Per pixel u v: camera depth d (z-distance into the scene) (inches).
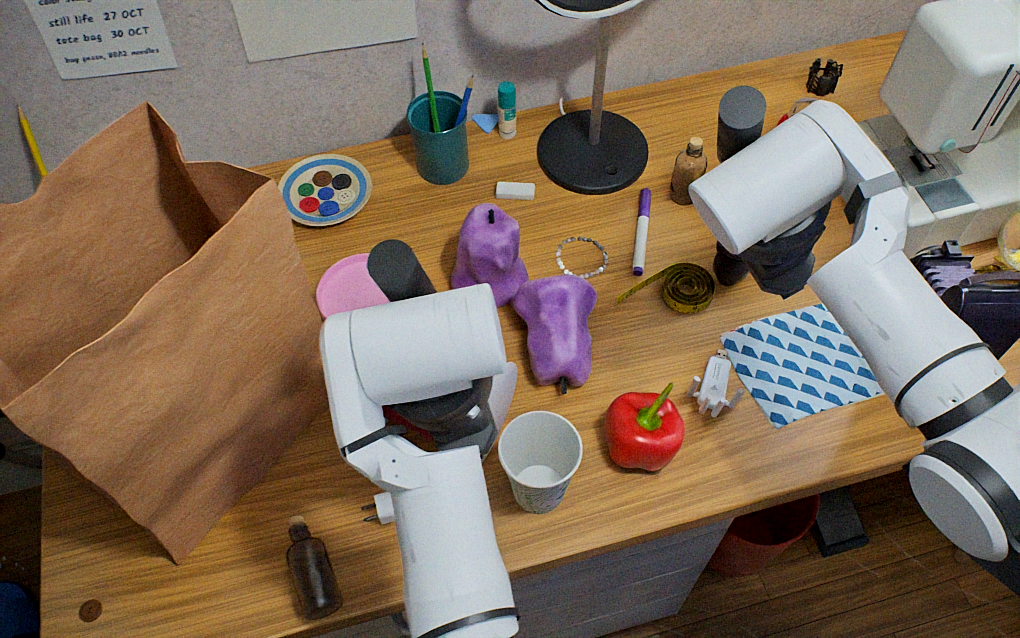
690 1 46.22
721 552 59.48
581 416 37.83
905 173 40.84
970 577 62.94
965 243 42.11
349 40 42.11
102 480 27.67
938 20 34.92
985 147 41.68
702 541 44.43
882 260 23.61
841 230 43.26
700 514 35.34
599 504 35.62
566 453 34.37
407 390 23.48
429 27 42.99
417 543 22.19
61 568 34.45
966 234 41.36
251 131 45.31
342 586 33.92
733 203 24.70
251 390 32.14
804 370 38.88
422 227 43.72
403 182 45.39
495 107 48.68
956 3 35.37
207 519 34.63
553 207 44.32
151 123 29.86
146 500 30.33
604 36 39.49
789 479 36.11
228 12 39.29
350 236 43.47
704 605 62.10
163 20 38.74
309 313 32.86
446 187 45.16
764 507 36.65
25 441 63.26
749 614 61.71
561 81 48.43
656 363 39.23
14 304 28.92
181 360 27.70
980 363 22.65
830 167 24.57
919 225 39.39
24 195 44.68
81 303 31.19
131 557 34.66
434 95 43.64
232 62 41.53
